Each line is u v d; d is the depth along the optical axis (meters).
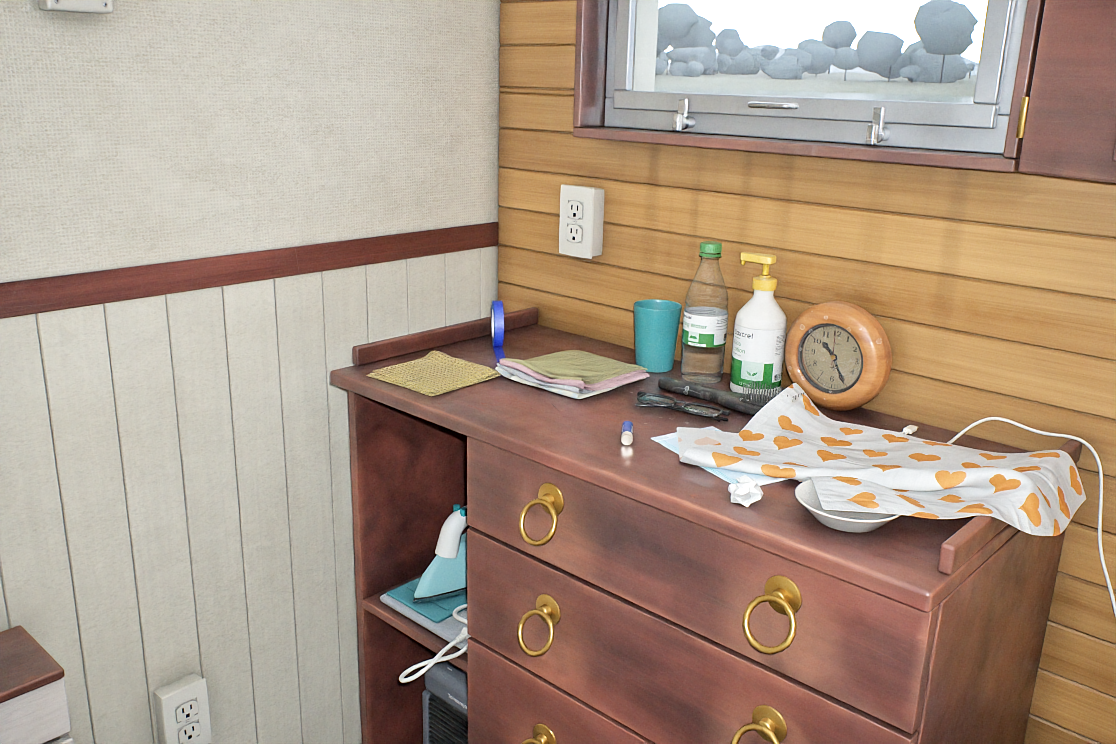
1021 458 1.118
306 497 1.594
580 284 1.667
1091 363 1.139
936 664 0.913
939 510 0.978
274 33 1.375
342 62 1.466
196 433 1.421
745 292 1.446
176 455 1.405
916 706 0.902
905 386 1.302
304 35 1.410
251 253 1.417
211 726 1.554
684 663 1.091
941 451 1.156
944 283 1.239
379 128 1.541
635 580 1.117
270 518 1.550
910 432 1.245
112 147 1.245
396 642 1.655
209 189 1.354
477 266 1.765
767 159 1.375
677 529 1.058
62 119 1.193
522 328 1.716
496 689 1.342
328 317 1.549
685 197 1.483
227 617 1.531
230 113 1.352
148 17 1.242
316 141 1.462
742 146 1.322
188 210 1.338
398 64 1.542
